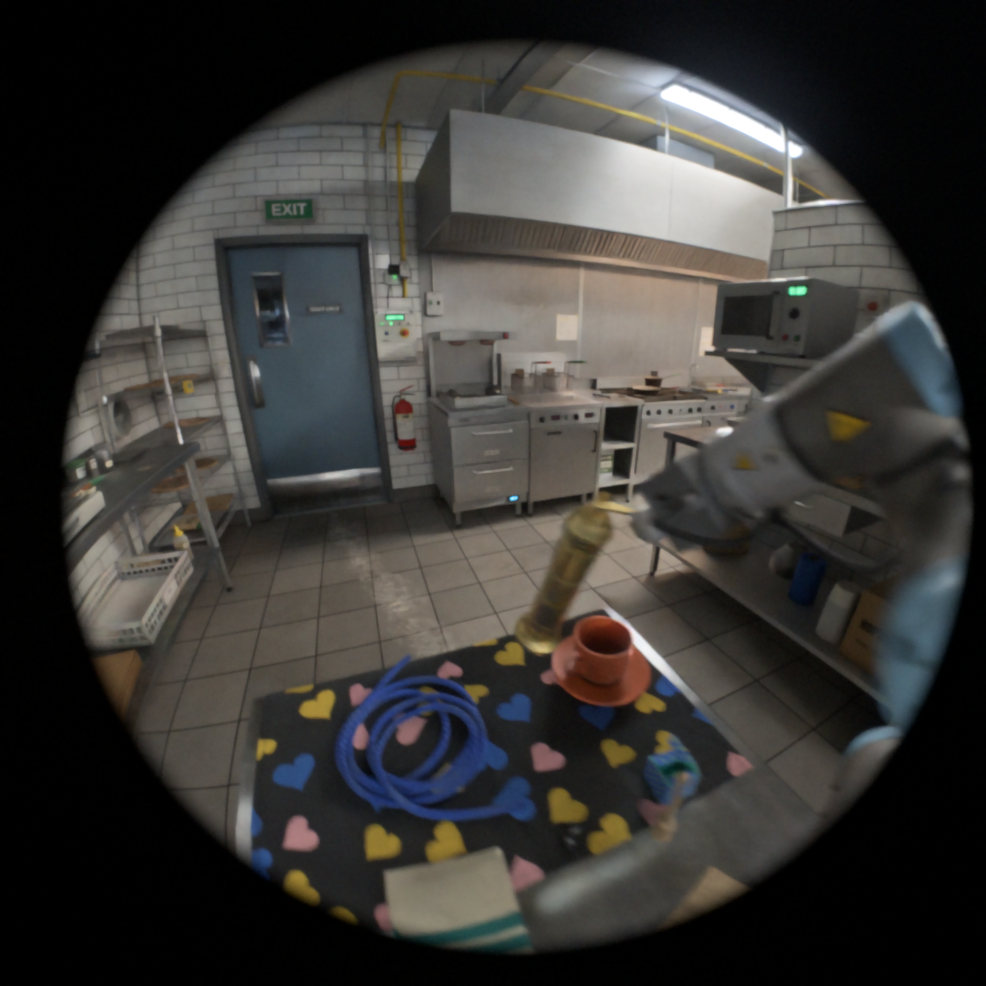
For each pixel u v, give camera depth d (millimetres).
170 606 1572
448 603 2165
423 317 3042
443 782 410
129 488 1297
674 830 367
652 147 2661
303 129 2265
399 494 3481
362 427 3239
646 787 414
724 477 251
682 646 1848
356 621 2016
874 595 1279
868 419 177
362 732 479
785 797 384
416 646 1858
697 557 2134
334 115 2210
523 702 529
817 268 1745
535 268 3224
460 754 456
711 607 2118
